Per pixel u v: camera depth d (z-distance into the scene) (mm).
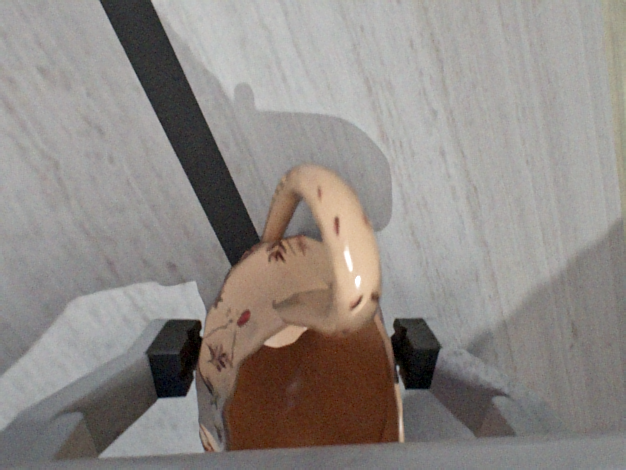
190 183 118
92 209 106
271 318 64
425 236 176
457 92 176
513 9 191
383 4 149
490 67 187
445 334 88
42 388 104
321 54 137
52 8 96
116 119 106
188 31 114
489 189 197
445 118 174
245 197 129
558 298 247
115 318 112
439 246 182
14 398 101
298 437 122
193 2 113
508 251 212
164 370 76
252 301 71
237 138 125
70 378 108
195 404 127
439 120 172
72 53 99
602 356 292
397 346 96
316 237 145
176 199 117
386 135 157
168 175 115
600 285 277
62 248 103
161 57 110
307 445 120
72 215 103
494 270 207
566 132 229
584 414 287
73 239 104
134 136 109
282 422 127
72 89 100
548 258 235
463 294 195
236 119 124
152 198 113
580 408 282
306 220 142
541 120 214
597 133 249
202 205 121
